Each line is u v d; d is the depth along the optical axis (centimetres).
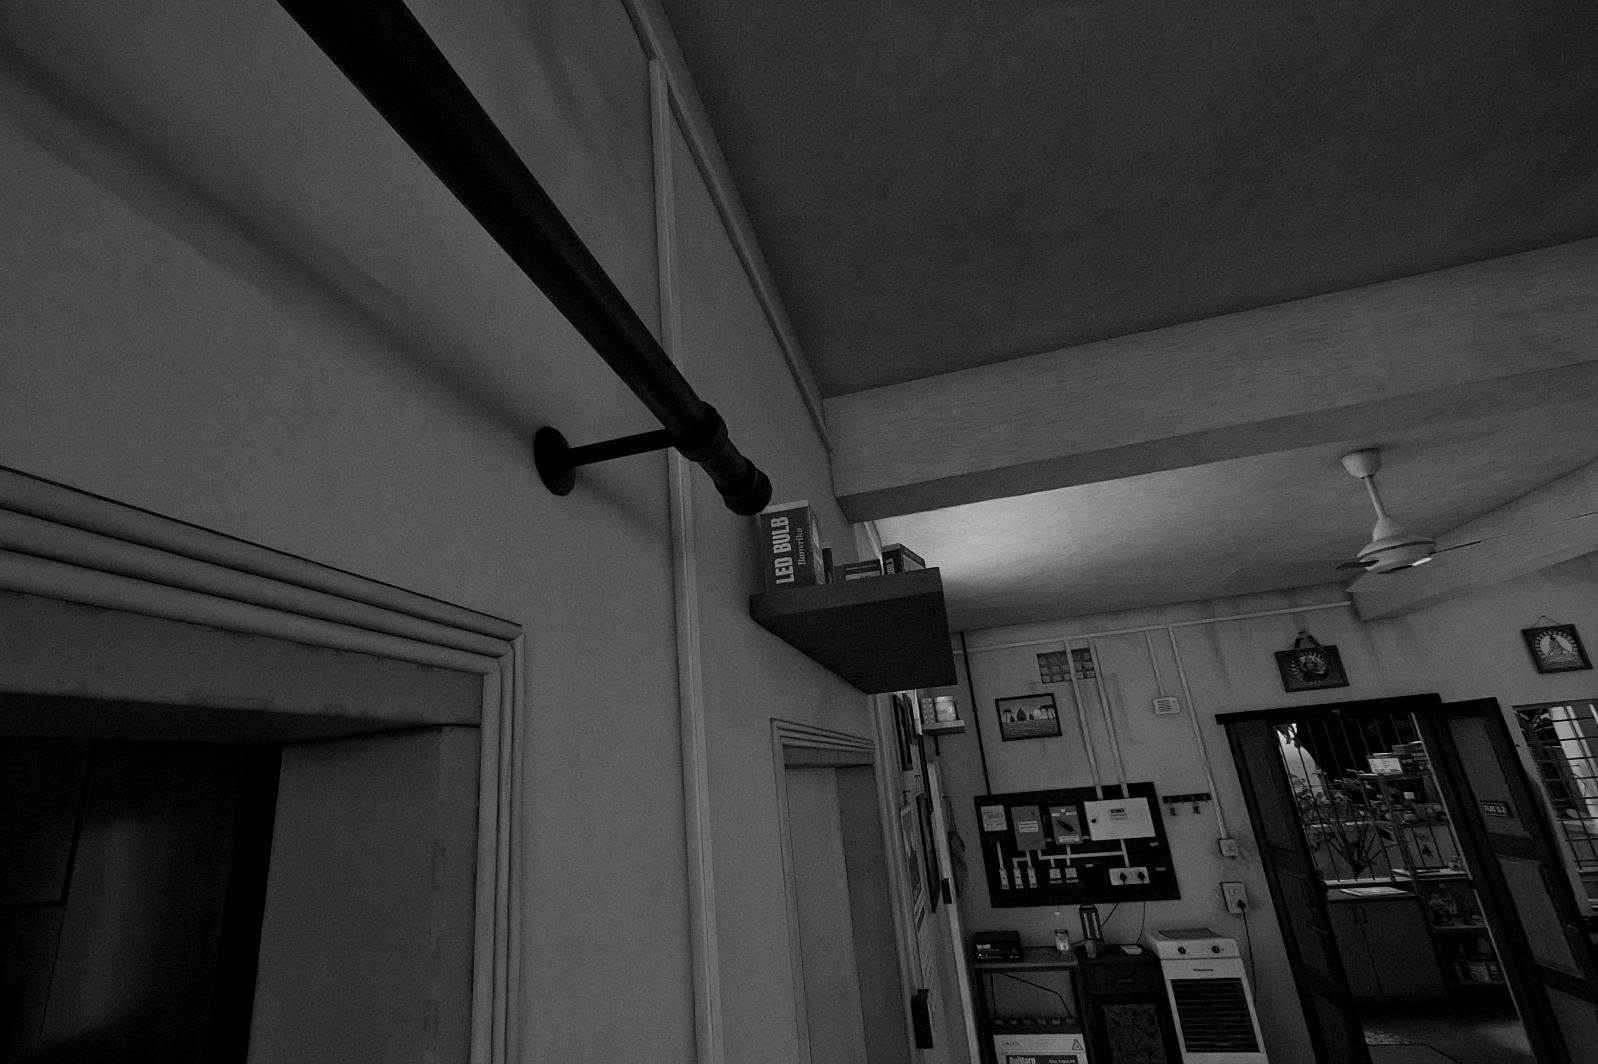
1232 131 115.0
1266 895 439.9
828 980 160.3
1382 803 588.6
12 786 37.5
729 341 94.7
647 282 66.5
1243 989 403.7
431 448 33.2
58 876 35.4
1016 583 399.4
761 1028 63.9
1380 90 110.0
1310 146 119.3
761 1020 64.2
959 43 96.9
